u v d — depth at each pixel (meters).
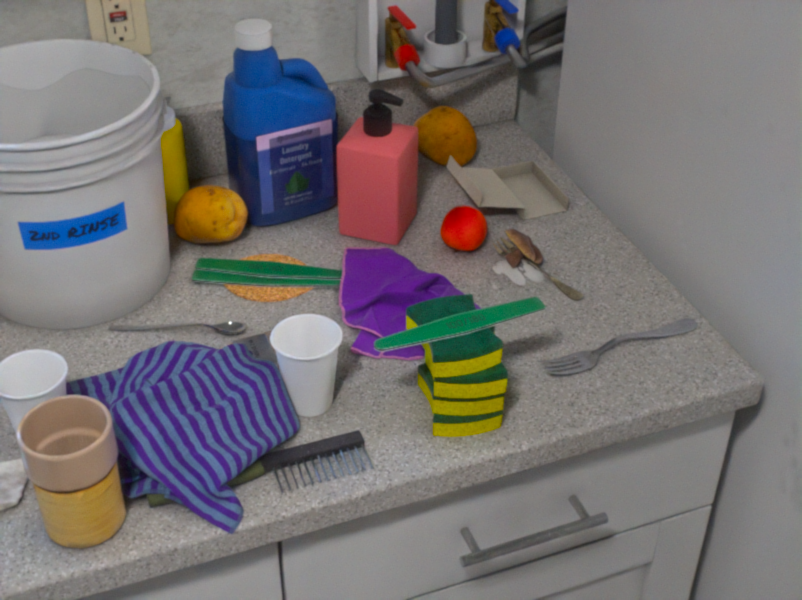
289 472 1.104
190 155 1.499
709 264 1.320
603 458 1.233
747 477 1.343
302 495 1.081
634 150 1.421
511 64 1.601
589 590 1.387
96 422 1.022
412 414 1.169
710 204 1.292
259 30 1.306
